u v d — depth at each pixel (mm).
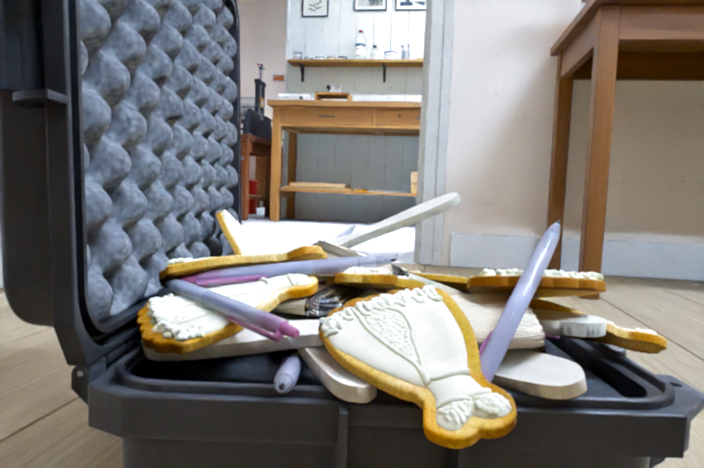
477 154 1830
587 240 1315
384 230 528
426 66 1834
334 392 263
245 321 293
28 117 267
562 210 1721
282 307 351
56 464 453
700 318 1151
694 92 1717
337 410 266
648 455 268
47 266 272
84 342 272
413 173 4067
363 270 347
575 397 272
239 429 266
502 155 1818
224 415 266
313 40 4576
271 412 266
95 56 310
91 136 299
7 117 268
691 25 1254
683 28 1257
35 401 581
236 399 266
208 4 548
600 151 1297
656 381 306
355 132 4492
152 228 379
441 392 237
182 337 289
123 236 327
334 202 4644
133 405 265
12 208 272
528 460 281
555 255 1733
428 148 1839
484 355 264
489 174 1829
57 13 251
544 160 1799
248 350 302
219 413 266
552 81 1778
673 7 1257
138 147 374
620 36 1278
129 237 367
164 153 422
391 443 280
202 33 501
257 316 285
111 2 316
